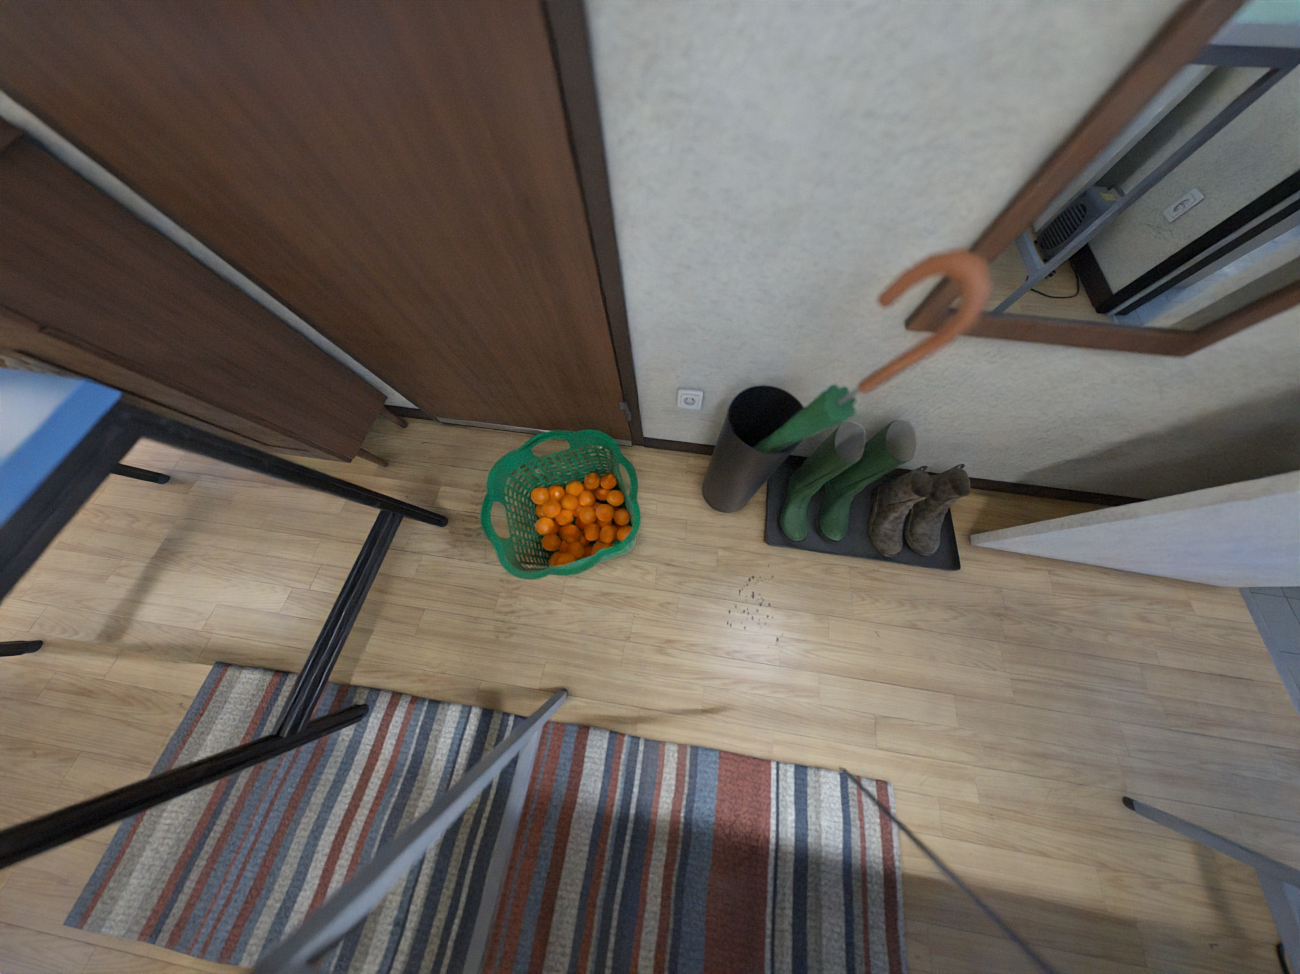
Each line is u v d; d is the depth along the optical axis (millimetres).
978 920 734
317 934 252
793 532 1008
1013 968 707
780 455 647
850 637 948
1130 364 581
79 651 949
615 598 992
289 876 765
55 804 821
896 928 725
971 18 281
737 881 757
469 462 1165
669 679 914
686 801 810
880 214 424
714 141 380
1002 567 1018
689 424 1005
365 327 767
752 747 854
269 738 676
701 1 292
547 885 757
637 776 827
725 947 718
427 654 940
